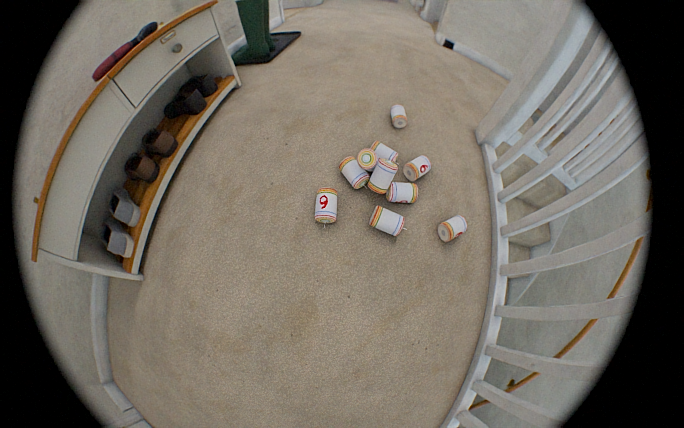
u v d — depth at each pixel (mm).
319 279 418
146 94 287
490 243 438
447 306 380
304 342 357
